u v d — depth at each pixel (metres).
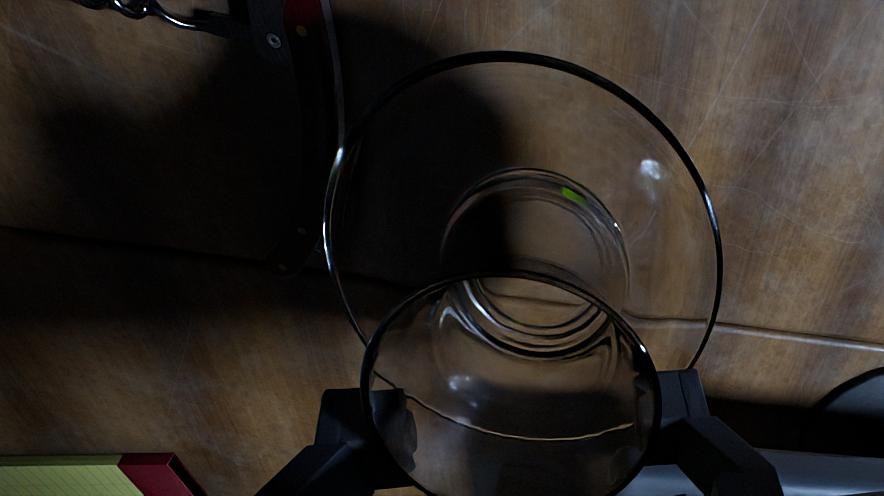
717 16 0.200
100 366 0.273
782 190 0.245
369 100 0.208
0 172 0.213
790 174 0.241
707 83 0.214
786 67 0.213
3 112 0.200
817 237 0.261
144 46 0.191
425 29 0.195
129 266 0.241
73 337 0.261
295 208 0.219
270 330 0.268
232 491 0.338
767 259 0.267
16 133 0.205
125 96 0.200
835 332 0.299
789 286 0.278
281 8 0.180
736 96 0.218
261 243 0.240
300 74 0.190
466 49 0.200
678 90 0.215
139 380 0.280
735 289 0.276
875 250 0.269
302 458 0.127
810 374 0.317
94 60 0.193
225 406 0.295
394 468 0.141
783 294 0.280
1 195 0.218
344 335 0.273
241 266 0.246
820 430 0.340
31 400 0.282
